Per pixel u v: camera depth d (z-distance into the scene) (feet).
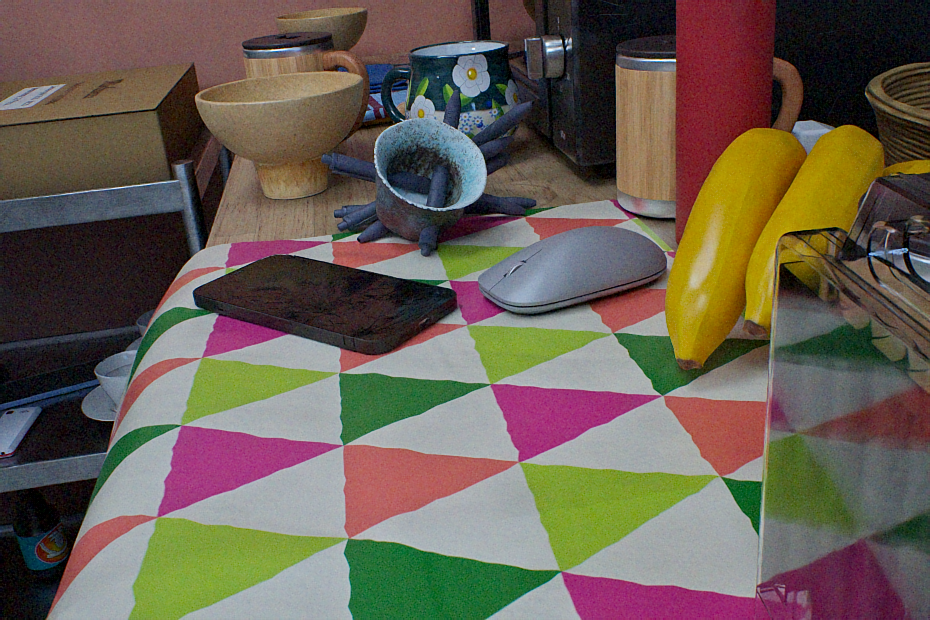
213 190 4.998
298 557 1.000
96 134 3.411
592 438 1.189
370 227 1.982
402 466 1.161
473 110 2.397
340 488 1.130
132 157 3.463
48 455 3.925
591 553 0.978
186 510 1.103
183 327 1.625
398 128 1.886
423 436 1.227
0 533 5.419
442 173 1.957
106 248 5.027
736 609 0.885
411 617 0.907
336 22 4.036
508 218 2.064
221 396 1.363
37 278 5.030
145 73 4.298
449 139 1.929
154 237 5.046
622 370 1.354
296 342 1.537
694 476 1.083
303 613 0.929
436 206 1.908
